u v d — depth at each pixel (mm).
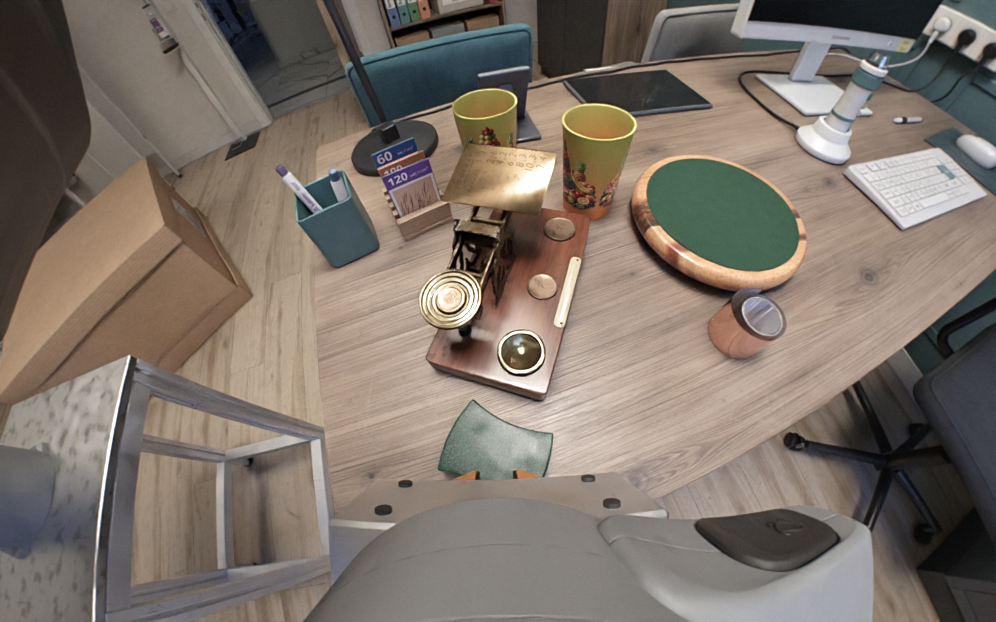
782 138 464
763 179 369
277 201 1781
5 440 360
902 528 634
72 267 990
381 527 90
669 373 303
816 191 396
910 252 323
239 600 432
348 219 371
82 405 375
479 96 387
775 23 417
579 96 560
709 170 384
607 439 282
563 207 428
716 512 791
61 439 348
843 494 730
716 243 325
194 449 810
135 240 950
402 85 690
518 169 303
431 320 259
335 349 364
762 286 303
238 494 977
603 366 316
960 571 449
